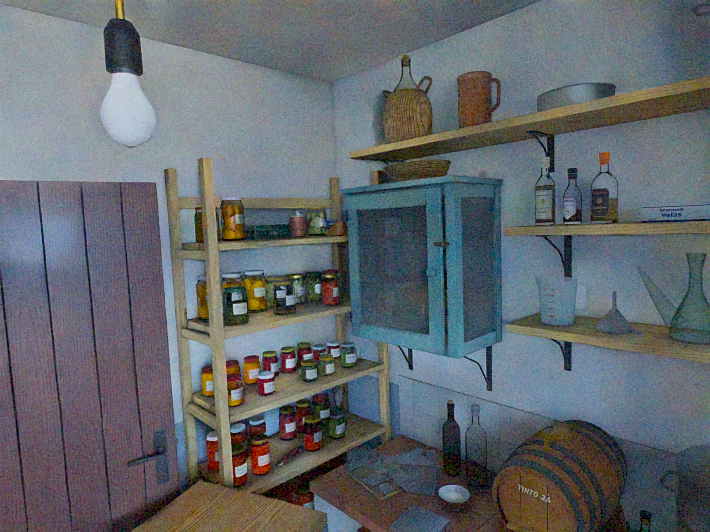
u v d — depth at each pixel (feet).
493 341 5.812
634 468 4.897
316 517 4.433
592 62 4.869
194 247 5.789
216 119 6.477
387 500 5.657
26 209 4.617
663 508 4.728
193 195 6.288
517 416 5.854
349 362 7.136
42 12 5.008
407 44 6.325
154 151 5.912
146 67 5.808
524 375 5.761
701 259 4.330
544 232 4.549
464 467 6.340
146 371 5.314
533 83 5.350
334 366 7.294
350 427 7.438
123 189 5.087
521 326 4.820
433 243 5.230
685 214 3.992
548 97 4.434
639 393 4.820
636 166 4.655
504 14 5.515
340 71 7.327
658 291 4.611
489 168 5.861
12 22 4.865
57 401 4.847
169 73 6.006
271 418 7.295
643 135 4.586
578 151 5.052
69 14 5.078
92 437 5.044
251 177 6.892
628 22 4.595
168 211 6.003
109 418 5.127
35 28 5.004
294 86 7.366
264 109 7.003
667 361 4.608
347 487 5.972
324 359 6.809
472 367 6.319
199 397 6.177
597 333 4.392
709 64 4.159
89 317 4.969
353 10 5.255
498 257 5.796
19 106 4.932
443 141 5.344
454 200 5.099
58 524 4.910
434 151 6.084
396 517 5.324
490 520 5.204
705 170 4.248
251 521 4.413
